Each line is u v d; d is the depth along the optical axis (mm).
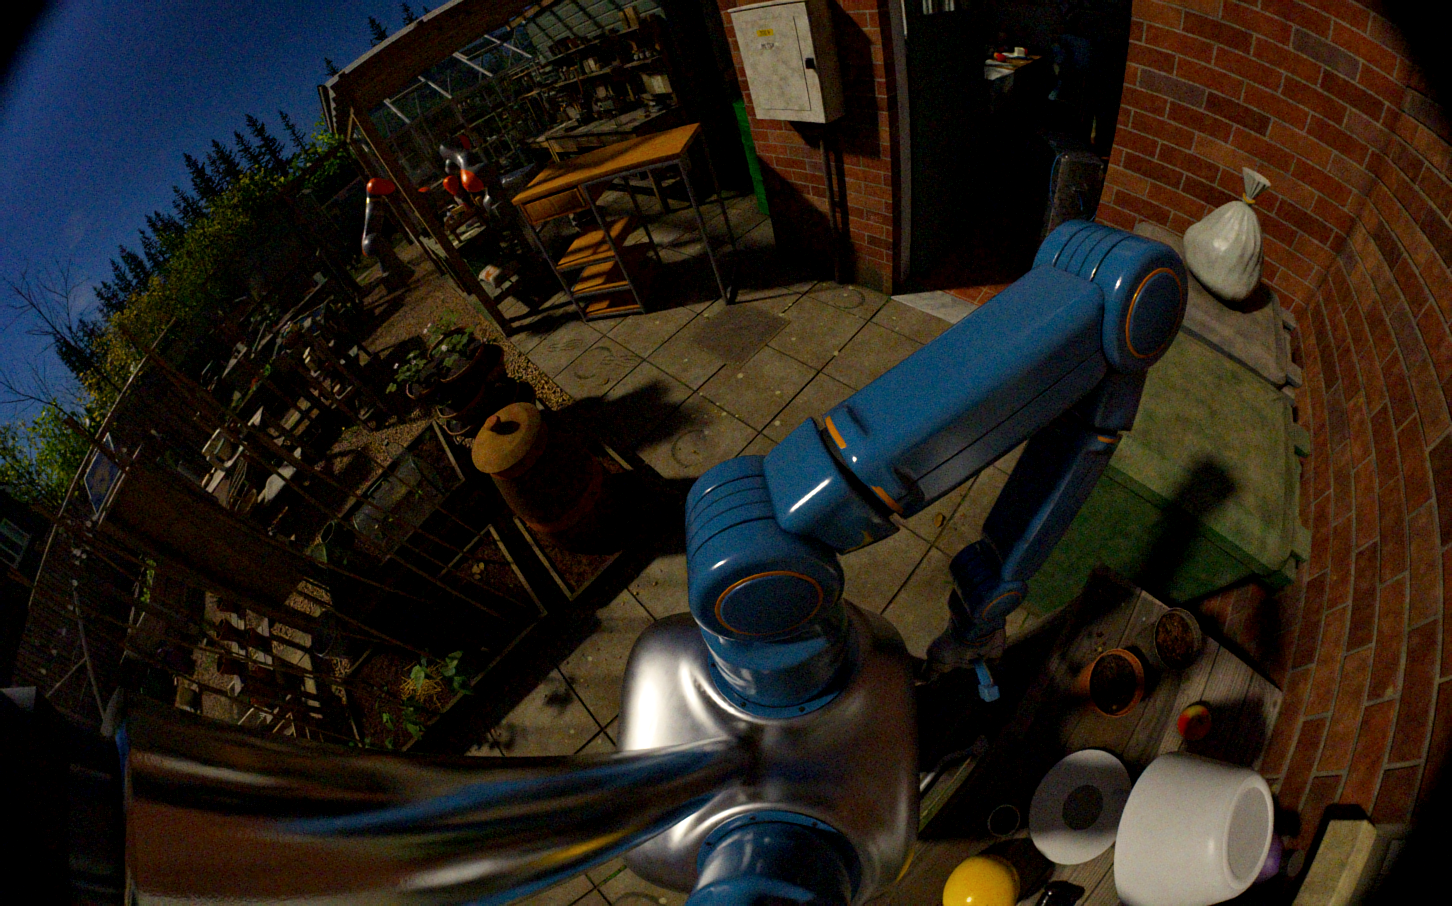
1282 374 510
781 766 355
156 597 2149
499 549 1857
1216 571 507
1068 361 222
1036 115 3118
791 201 2318
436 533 1907
